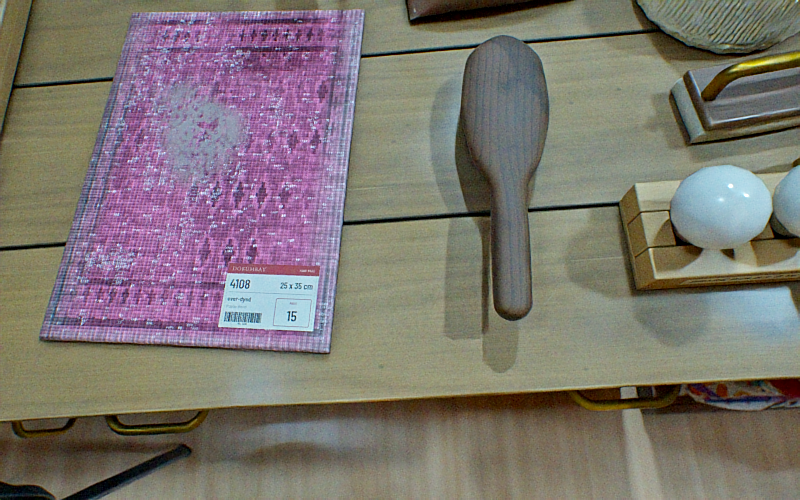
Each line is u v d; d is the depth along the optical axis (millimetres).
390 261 411
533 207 418
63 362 403
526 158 382
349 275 410
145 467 990
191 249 416
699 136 413
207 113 458
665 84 447
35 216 448
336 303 403
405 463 1096
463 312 394
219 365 393
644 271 371
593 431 1091
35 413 391
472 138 395
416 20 490
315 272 401
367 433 1121
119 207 433
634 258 390
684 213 322
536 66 413
